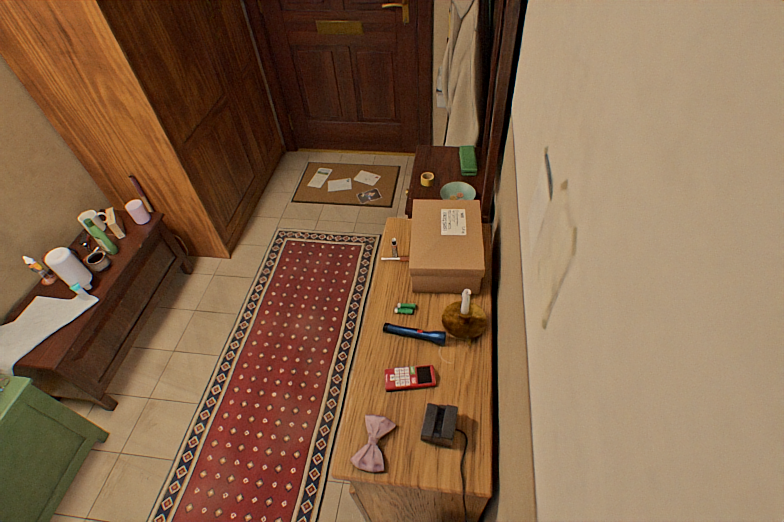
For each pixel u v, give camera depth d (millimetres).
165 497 1744
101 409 2010
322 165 3163
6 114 1792
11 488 1497
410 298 1205
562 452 460
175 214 2352
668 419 249
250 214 2836
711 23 234
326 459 1823
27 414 1541
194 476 1798
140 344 2234
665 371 257
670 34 281
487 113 1599
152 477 1807
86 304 1821
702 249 228
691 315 233
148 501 1747
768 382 174
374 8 2483
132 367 2148
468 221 1234
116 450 1885
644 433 277
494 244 1425
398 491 980
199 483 1780
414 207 1280
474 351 1091
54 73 1770
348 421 984
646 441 274
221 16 2310
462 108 1746
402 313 1168
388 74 2768
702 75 239
